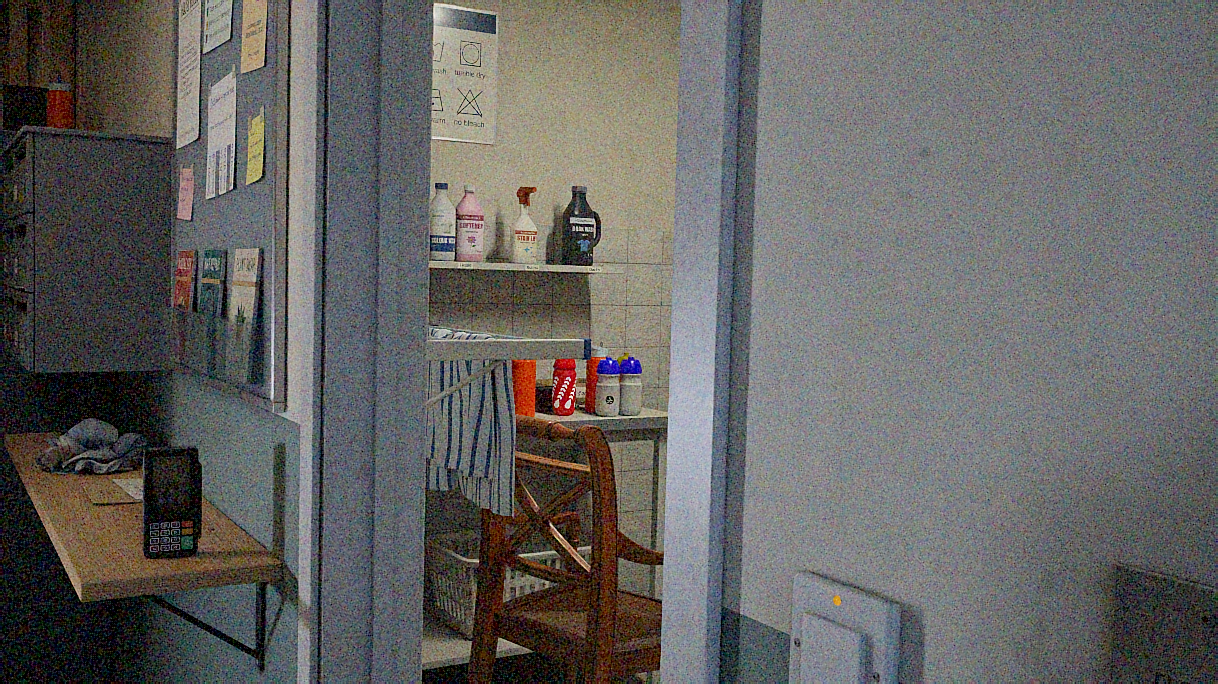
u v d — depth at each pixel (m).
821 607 0.689
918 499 0.637
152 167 2.399
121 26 3.039
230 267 1.961
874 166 0.665
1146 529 0.520
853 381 0.681
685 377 0.805
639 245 4.199
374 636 1.606
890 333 0.655
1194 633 0.495
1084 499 0.547
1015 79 0.579
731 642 0.785
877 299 0.663
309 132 1.562
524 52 3.914
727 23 0.761
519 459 2.807
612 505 2.607
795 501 0.727
